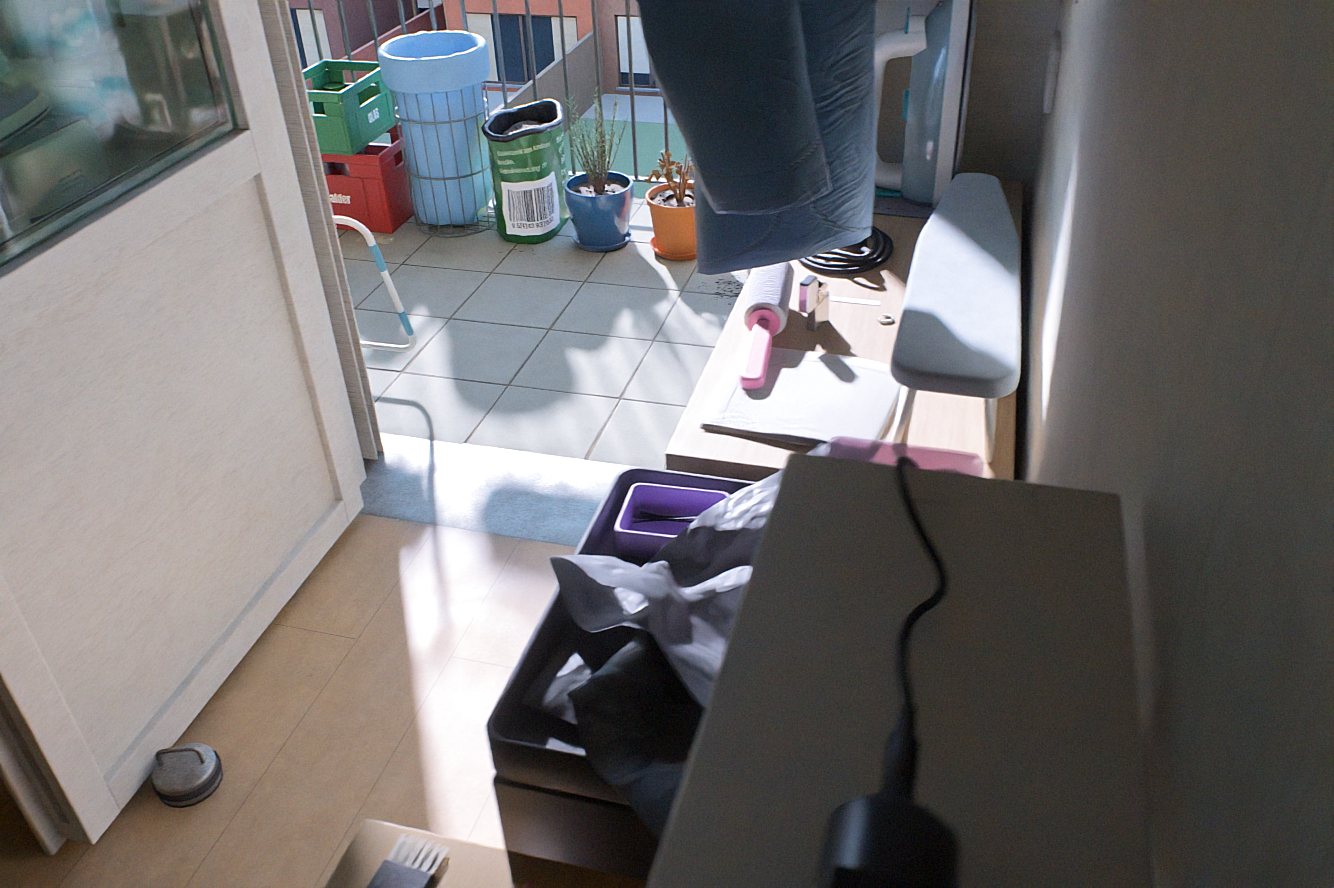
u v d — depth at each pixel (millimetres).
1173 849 337
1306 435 265
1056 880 311
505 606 2161
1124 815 328
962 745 351
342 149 3480
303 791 1811
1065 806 331
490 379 2864
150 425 1740
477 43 3418
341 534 2357
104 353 1625
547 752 795
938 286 1122
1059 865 315
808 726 359
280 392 2072
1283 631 263
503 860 825
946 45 1460
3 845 1737
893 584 414
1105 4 886
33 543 1539
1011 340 1031
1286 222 304
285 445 2110
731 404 1156
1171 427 423
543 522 2365
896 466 456
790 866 317
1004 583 413
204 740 1904
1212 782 305
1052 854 318
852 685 373
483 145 3544
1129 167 630
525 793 829
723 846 323
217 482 1922
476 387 2833
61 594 1602
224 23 1761
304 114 2143
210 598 1944
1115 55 771
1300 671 248
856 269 1405
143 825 1763
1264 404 303
